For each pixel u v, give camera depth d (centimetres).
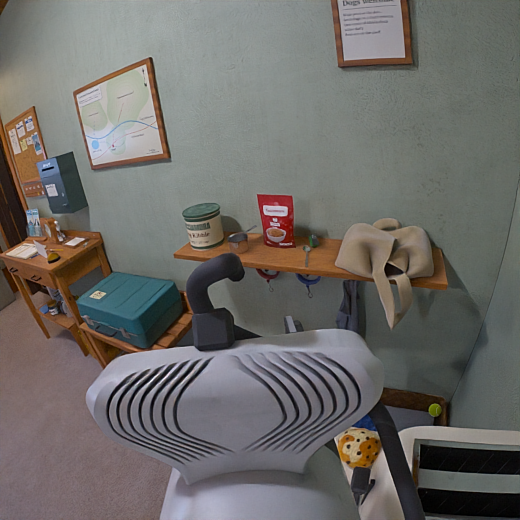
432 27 65.1
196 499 7.4
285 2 78.2
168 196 139.0
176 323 152.7
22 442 136.8
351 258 87.3
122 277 164.3
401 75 76.5
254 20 85.1
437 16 62.7
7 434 140.7
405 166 89.8
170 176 132.7
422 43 68.9
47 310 212.6
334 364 7.6
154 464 129.5
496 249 87.2
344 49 78.3
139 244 165.5
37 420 152.6
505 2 51.4
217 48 95.1
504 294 82.4
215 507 6.9
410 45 69.4
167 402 7.4
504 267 85.0
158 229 152.7
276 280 135.8
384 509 24.0
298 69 88.7
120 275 166.9
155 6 94.0
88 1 102.1
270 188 115.2
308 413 7.9
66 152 157.3
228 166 118.1
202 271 8.4
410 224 98.2
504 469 26.7
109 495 113.2
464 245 92.3
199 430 7.7
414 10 64.7
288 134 101.6
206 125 112.9
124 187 149.1
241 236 116.9
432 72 72.0
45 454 131.2
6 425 146.9
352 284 111.8
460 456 28.2
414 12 65.0
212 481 7.9
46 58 129.0
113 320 135.1
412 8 64.6
